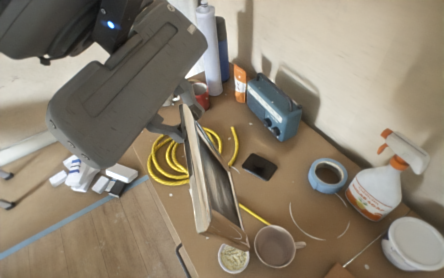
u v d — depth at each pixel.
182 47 0.285
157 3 0.290
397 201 0.565
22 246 1.468
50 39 0.191
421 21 0.470
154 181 0.791
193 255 0.640
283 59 0.866
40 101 1.750
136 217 1.518
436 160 0.568
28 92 1.673
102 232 1.478
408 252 0.538
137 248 1.400
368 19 0.553
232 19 1.028
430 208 0.639
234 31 1.058
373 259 0.596
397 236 0.560
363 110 0.677
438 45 0.464
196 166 0.235
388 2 0.503
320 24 0.668
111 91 0.230
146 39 0.258
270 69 0.960
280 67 0.901
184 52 0.285
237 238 0.296
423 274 0.568
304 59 0.779
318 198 0.705
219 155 0.362
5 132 1.758
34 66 1.594
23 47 0.168
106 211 1.562
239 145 0.851
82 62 1.734
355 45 0.608
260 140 0.856
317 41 0.703
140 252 1.385
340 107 0.743
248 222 0.681
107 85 0.229
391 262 0.586
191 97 0.291
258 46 0.958
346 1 0.577
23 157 1.914
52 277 1.345
